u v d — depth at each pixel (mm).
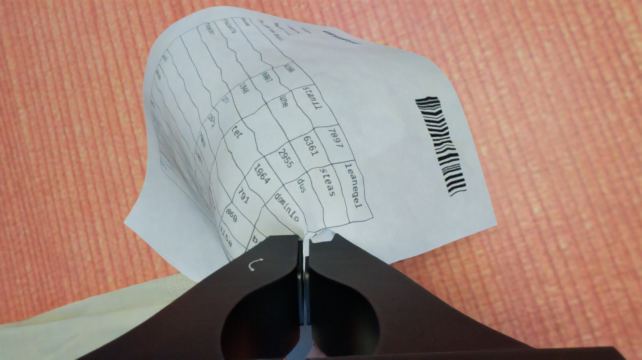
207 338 77
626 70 197
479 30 213
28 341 253
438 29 217
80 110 264
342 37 203
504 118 208
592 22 201
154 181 240
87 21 267
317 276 101
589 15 202
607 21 200
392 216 132
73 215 261
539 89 205
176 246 236
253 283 96
